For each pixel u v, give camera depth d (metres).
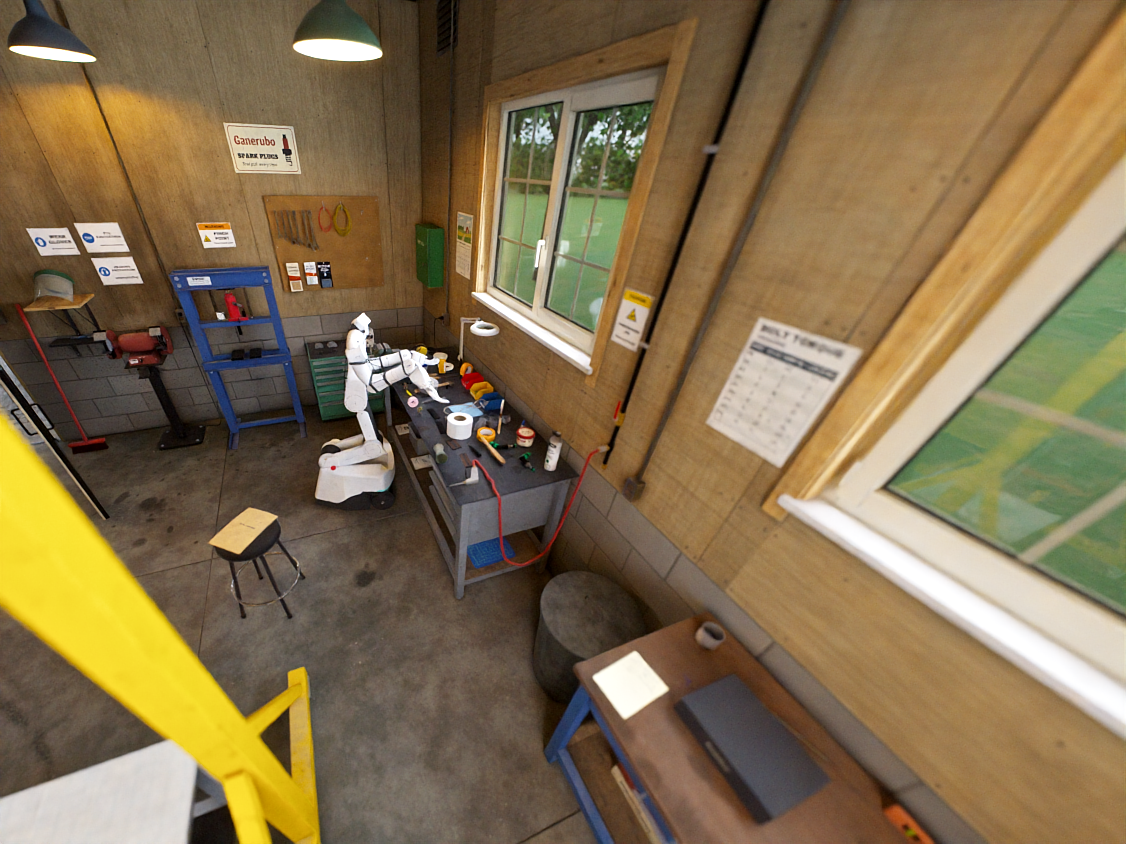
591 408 1.948
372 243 3.684
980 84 0.727
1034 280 0.744
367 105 3.119
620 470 1.839
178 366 3.749
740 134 1.108
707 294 1.287
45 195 2.802
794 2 0.947
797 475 1.131
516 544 2.633
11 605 0.475
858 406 0.973
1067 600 0.779
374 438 2.917
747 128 1.089
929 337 0.848
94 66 2.545
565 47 1.649
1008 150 0.714
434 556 2.784
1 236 2.845
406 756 1.842
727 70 1.107
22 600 0.476
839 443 1.024
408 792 1.737
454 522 2.200
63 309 3.200
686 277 1.344
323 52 1.817
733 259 1.165
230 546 2.029
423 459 3.337
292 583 2.578
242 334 3.776
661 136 1.316
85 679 2.077
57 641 0.531
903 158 0.833
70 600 0.500
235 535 2.090
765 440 1.204
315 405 4.454
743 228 1.124
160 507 3.105
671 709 1.235
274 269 3.554
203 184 3.057
